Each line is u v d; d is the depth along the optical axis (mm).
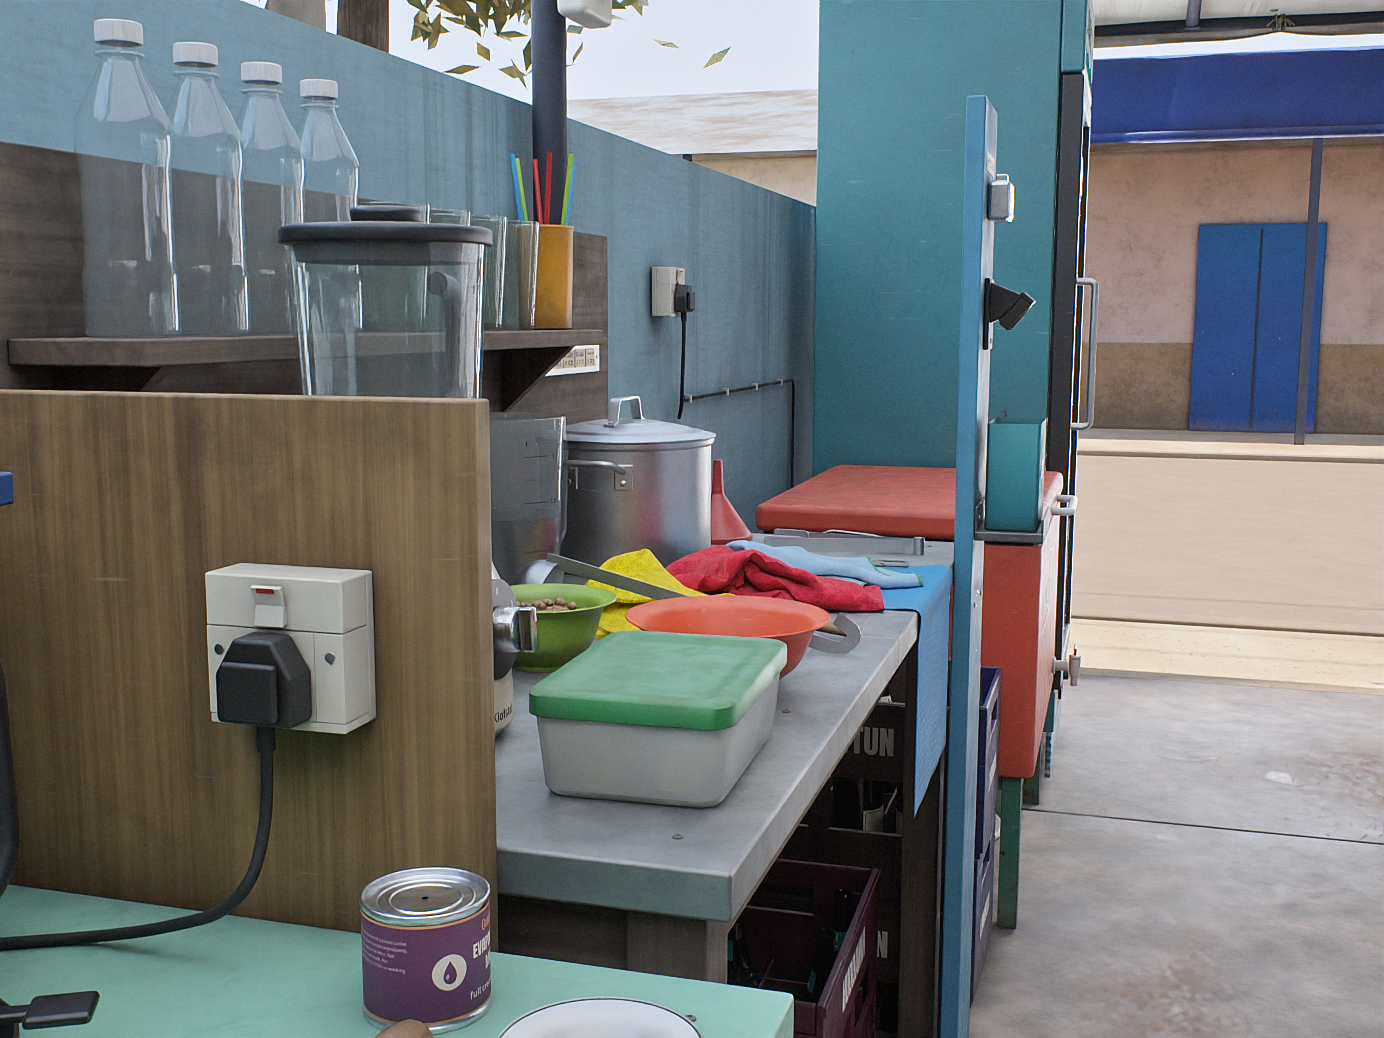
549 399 1880
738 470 3201
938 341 3463
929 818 1968
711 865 810
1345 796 3520
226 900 786
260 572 804
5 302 962
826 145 3478
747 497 3288
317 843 848
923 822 1972
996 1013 2418
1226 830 3285
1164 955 2639
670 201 2647
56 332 1009
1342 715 4239
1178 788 3577
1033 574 2644
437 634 806
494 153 1910
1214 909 2845
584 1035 709
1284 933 2735
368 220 991
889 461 3536
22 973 786
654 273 2543
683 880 807
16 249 969
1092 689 4530
